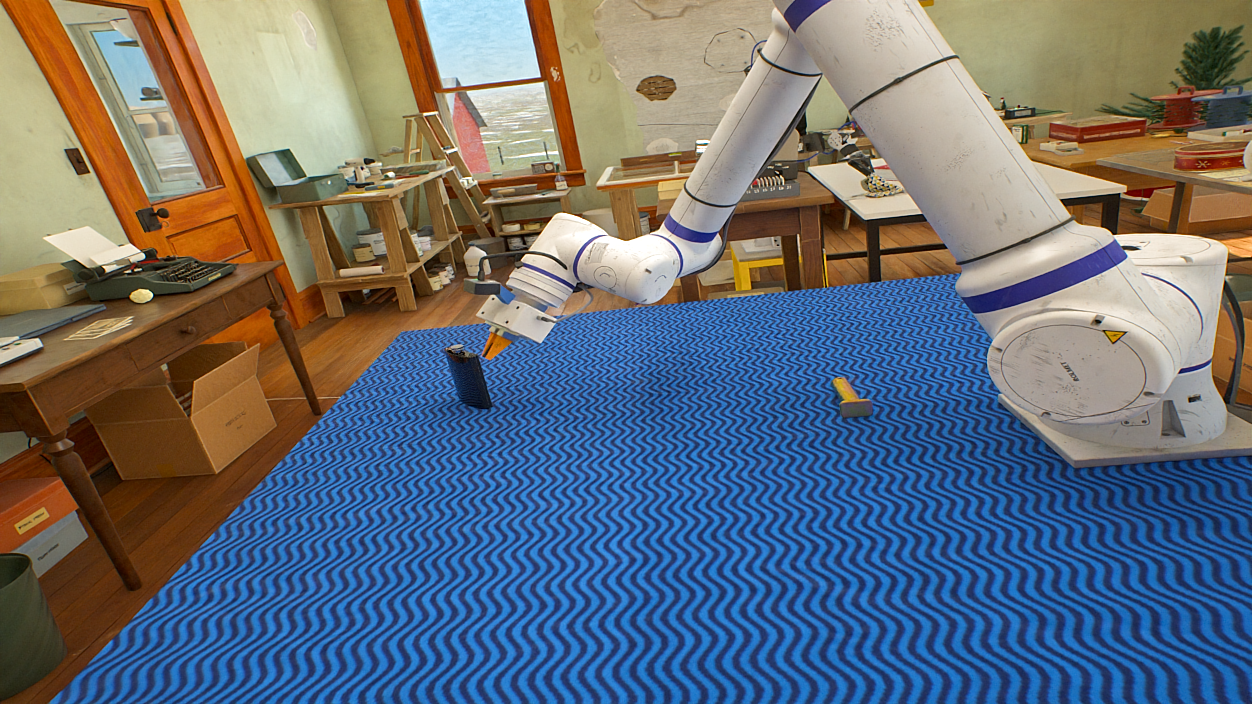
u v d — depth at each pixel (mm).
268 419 3142
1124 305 845
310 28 5401
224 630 920
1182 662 723
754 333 1685
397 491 1187
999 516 953
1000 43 5679
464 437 1344
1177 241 1027
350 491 1206
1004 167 862
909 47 859
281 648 876
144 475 2852
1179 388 1022
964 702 700
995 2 5574
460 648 838
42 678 1887
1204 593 800
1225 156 2524
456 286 5176
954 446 1124
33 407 1925
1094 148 3406
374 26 5808
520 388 1533
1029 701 695
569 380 1544
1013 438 1128
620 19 5713
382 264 4931
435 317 4493
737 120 1162
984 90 5812
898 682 728
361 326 4487
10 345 2065
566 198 6023
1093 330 833
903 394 1307
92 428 3007
